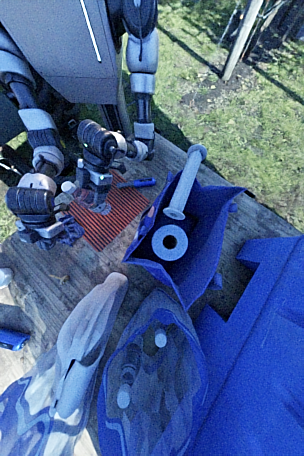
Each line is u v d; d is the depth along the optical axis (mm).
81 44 305
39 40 301
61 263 504
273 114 1564
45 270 495
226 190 310
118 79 389
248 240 514
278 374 192
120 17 277
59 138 424
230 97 1630
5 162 1291
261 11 1581
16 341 401
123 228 547
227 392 227
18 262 501
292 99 1648
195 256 401
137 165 640
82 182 298
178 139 1424
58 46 309
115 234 539
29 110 363
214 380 264
